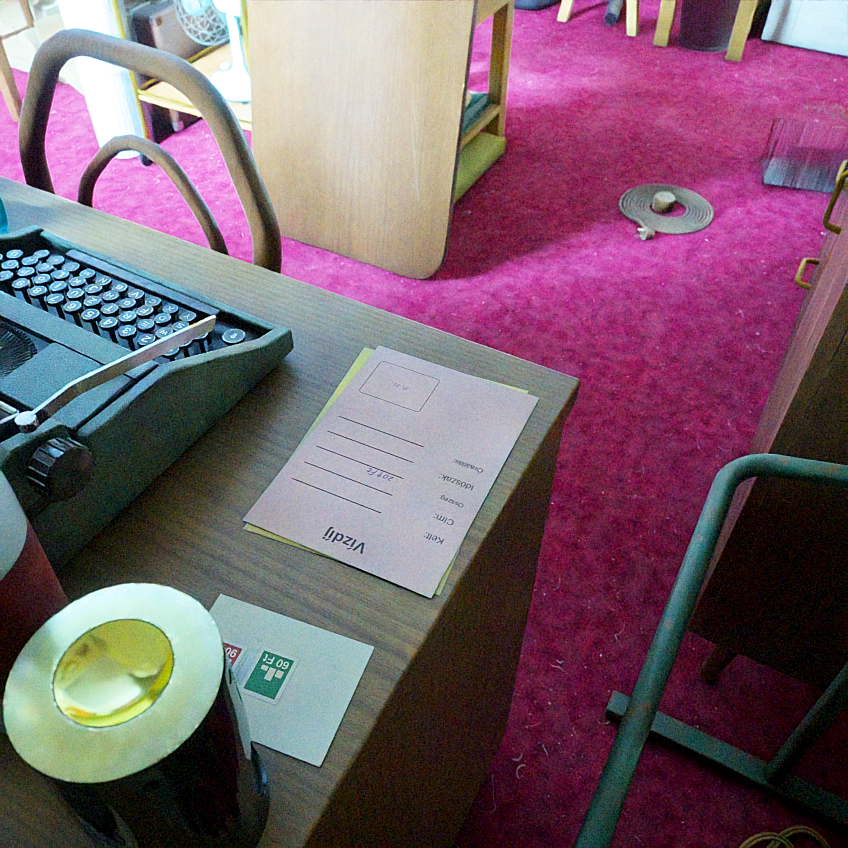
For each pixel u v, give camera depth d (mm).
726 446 1676
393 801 639
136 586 368
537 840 1153
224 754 358
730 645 1186
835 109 2733
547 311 1974
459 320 1946
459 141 1818
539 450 642
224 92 2258
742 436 1696
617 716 1259
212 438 644
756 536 1024
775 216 2276
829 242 1530
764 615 1110
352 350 718
